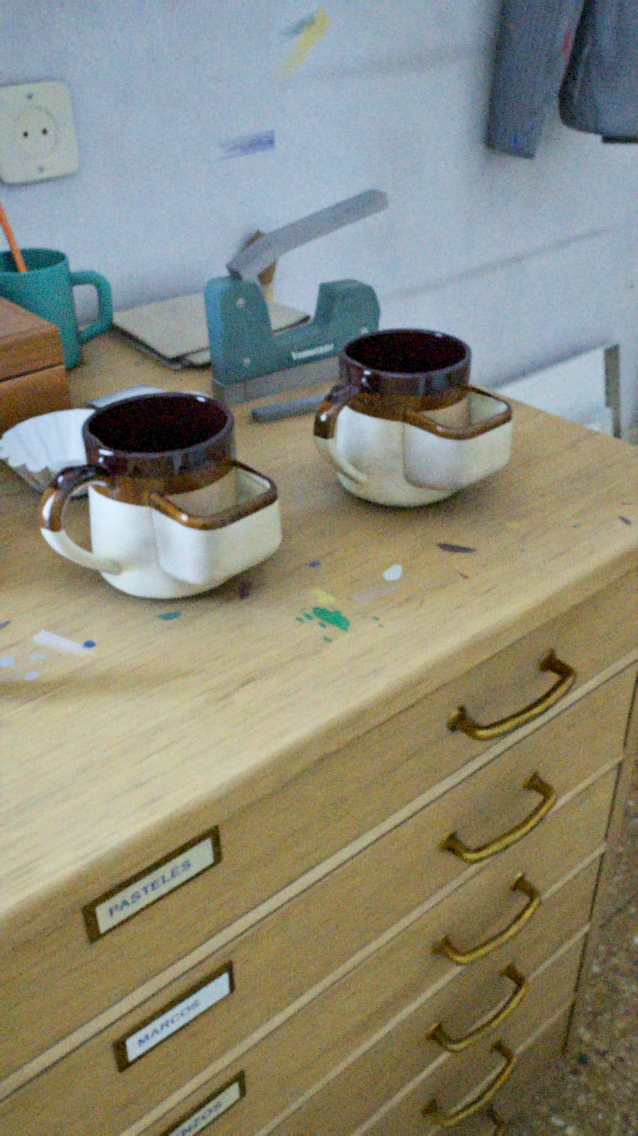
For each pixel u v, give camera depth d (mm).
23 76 900
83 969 504
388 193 1236
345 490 709
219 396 835
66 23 905
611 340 1690
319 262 1209
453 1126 874
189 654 554
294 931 621
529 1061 1024
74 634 572
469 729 631
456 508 685
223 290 782
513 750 715
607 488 704
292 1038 676
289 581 613
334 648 556
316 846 598
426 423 627
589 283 1583
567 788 805
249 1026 633
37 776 477
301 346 848
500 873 787
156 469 544
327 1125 769
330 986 684
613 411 1712
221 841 535
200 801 464
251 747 491
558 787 792
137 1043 558
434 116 1233
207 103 1028
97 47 932
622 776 871
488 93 1276
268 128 1087
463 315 1419
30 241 966
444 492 675
